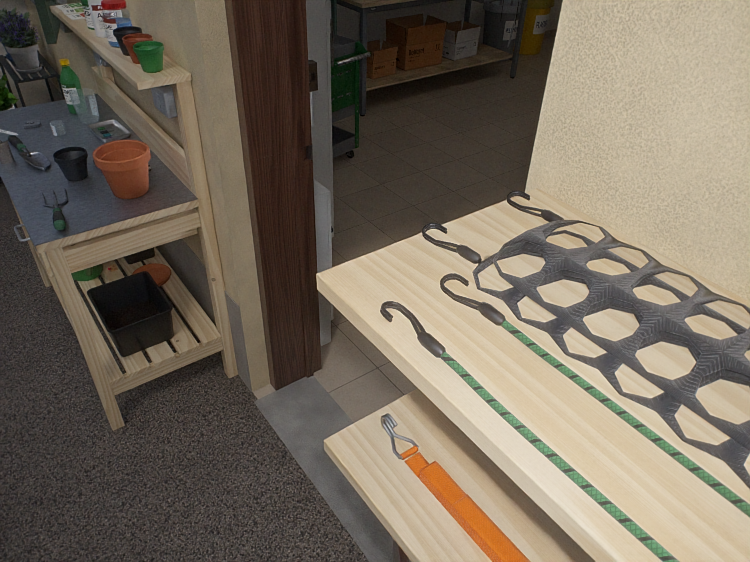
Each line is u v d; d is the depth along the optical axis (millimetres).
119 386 2186
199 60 1657
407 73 5014
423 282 631
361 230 3430
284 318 2260
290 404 2389
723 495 432
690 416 496
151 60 1703
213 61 1650
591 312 594
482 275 644
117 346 2196
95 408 2348
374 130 4554
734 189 597
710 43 569
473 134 4546
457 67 5175
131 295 2427
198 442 2234
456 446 806
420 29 4915
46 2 2477
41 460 2153
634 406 503
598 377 528
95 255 1872
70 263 1836
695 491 439
